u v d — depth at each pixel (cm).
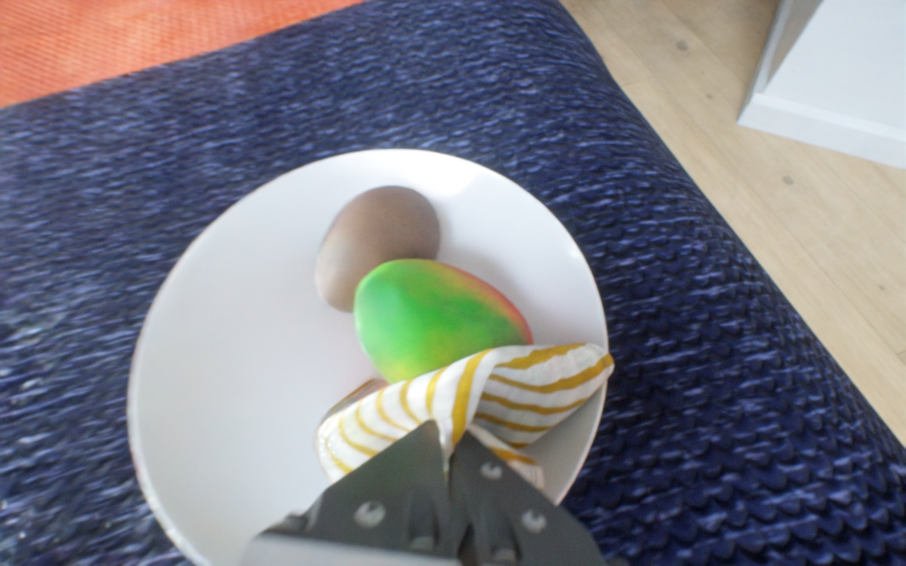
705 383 22.9
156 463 20.0
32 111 37.3
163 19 46.2
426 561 8.9
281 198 27.0
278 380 24.6
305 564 8.4
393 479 11.6
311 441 22.9
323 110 34.9
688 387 22.9
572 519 11.6
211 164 33.3
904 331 84.7
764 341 24.4
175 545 21.6
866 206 97.8
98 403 25.3
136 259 29.8
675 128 112.8
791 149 106.6
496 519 11.2
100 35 45.6
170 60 42.6
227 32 43.6
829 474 20.9
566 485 17.7
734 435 21.7
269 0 45.1
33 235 31.6
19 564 21.8
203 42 43.4
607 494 21.0
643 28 131.6
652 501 20.7
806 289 90.3
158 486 19.3
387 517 10.1
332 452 19.4
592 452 21.9
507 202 25.4
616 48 128.6
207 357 24.1
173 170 33.3
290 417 23.6
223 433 22.4
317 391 24.2
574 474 17.9
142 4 47.9
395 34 38.0
